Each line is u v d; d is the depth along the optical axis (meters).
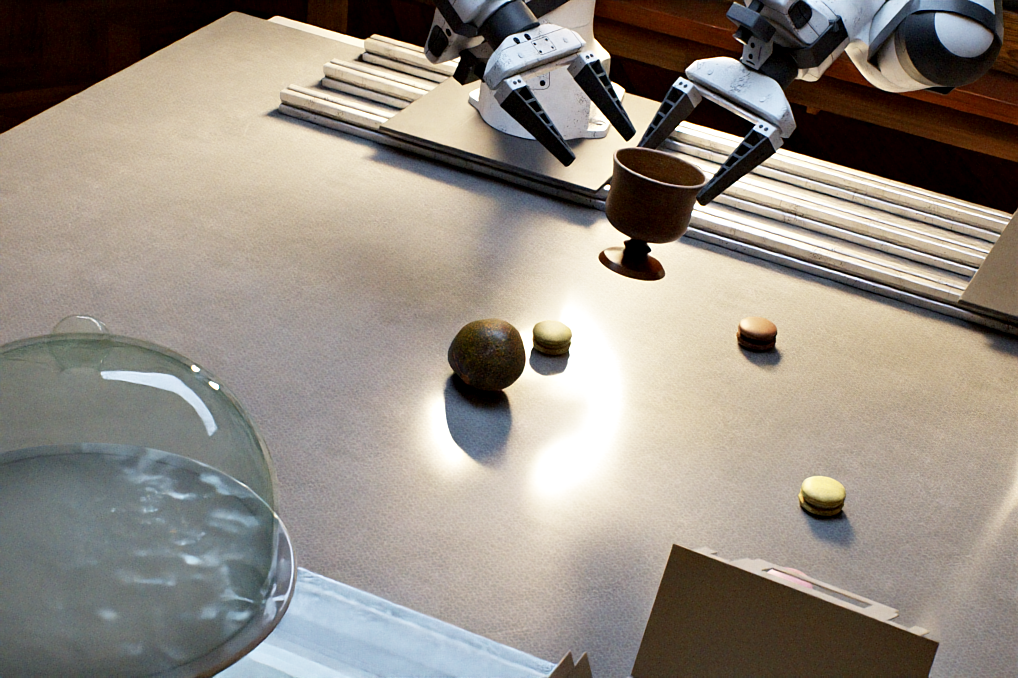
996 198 4.673
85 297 2.158
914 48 1.927
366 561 1.806
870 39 2.011
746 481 1.975
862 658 1.052
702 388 2.119
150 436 1.943
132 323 2.121
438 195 2.449
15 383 2.001
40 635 1.073
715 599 1.082
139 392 2.008
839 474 2.002
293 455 1.939
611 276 2.313
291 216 2.365
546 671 1.254
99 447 1.228
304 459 1.935
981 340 2.267
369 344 2.131
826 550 1.888
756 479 1.980
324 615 1.286
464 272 2.288
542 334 2.138
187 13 5.167
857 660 1.053
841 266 2.342
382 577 1.788
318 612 1.288
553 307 2.238
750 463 2.004
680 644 1.088
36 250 2.236
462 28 2.021
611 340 2.187
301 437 1.967
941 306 2.307
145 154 2.469
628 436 2.025
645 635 1.095
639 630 1.758
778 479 1.984
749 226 2.395
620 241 2.391
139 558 1.138
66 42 4.933
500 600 1.776
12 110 4.572
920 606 1.827
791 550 1.883
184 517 1.175
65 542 1.144
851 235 2.442
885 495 1.978
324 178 2.459
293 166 2.479
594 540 1.866
